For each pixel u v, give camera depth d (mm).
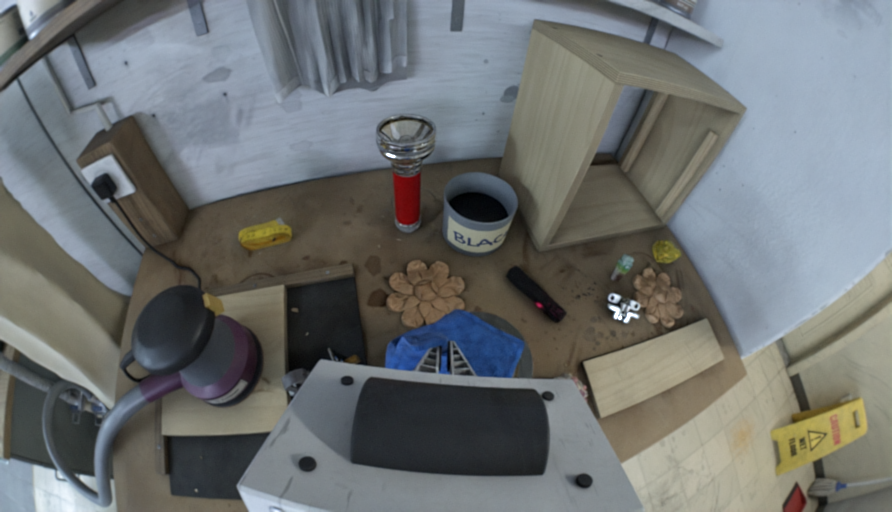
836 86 137
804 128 227
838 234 204
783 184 299
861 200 150
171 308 253
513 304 459
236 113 437
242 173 540
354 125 530
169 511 251
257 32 292
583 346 424
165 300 257
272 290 433
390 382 112
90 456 541
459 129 590
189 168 485
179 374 305
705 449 983
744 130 350
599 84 281
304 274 459
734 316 443
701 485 887
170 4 243
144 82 318
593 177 617
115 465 264
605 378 388
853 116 126
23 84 161
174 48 301
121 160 326
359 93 479
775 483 777
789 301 314
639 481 947
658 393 372
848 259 188
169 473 280
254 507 73
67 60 202
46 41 91
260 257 487
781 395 1067
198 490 277
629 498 74
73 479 283
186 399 331
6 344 341
